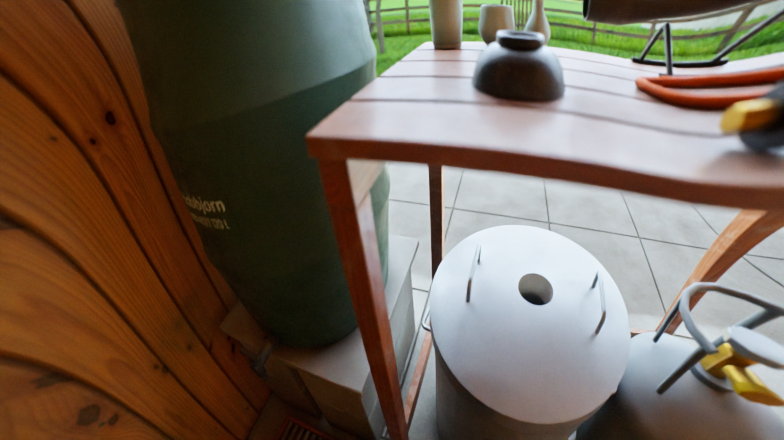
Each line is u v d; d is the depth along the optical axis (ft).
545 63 0.981
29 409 1.371
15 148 1.232
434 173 2.644
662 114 0.905
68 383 1.462
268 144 1.340
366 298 1.358
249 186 1.406
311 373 2.183
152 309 1.934
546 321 1.713
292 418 3.048
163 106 1.201
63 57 1.321
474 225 5.461
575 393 1.423
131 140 1.673
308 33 1.262
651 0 1.239
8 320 1.276
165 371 2.043
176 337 2.158
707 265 2.051
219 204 1.442
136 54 1.175
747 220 1.787
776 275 3.681
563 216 5.362
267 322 2.085
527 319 1.747
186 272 2.249
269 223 1.535
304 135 1.414
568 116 0.898
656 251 4.337
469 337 1.782
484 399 1.530
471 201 6.018
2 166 1.213
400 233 5.514
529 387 1.498
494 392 1.536
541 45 1.012
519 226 2.549
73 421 1.502
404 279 2.815
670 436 1.436
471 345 1.744
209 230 1.583
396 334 3.094
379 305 1.438
